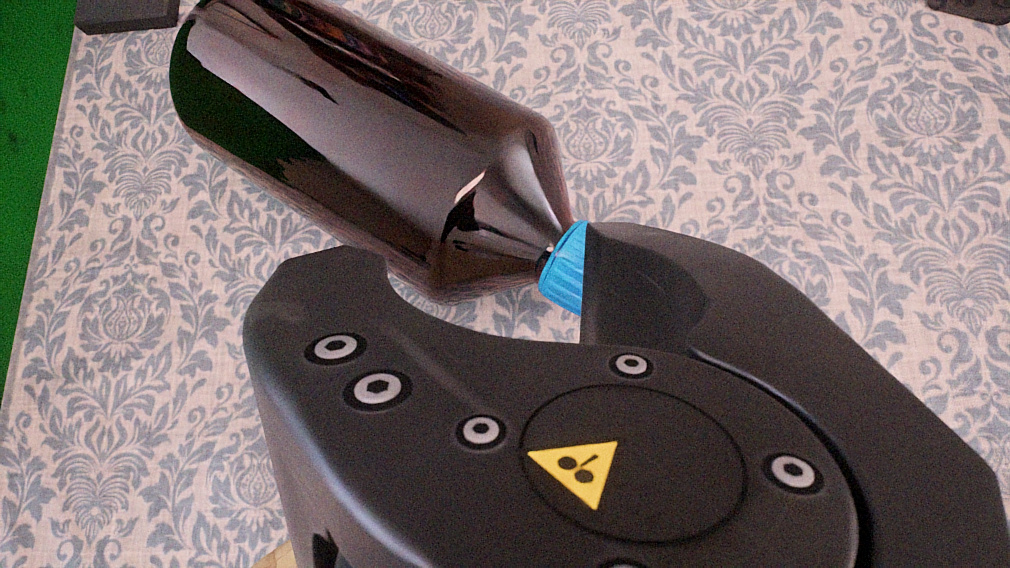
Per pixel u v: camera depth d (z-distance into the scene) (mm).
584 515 52
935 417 65
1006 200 268
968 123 279
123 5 342
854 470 58
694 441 61
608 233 132
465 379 71
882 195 275
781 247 274
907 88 287
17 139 560
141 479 281
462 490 55
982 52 287
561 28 318
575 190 293
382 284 98
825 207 276
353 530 55
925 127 281
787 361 75
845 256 270
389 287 97
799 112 290
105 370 297
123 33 352
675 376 72
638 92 303
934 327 257
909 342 257
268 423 77
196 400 288
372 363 74
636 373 72
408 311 87
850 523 52
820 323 83
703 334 81
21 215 544
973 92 282
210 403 287
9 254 522
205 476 278
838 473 57
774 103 293
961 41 290
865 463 58
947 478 56
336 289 98
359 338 80
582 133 300
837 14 301
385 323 84
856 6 301
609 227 142
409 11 332
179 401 289
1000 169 271
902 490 55
